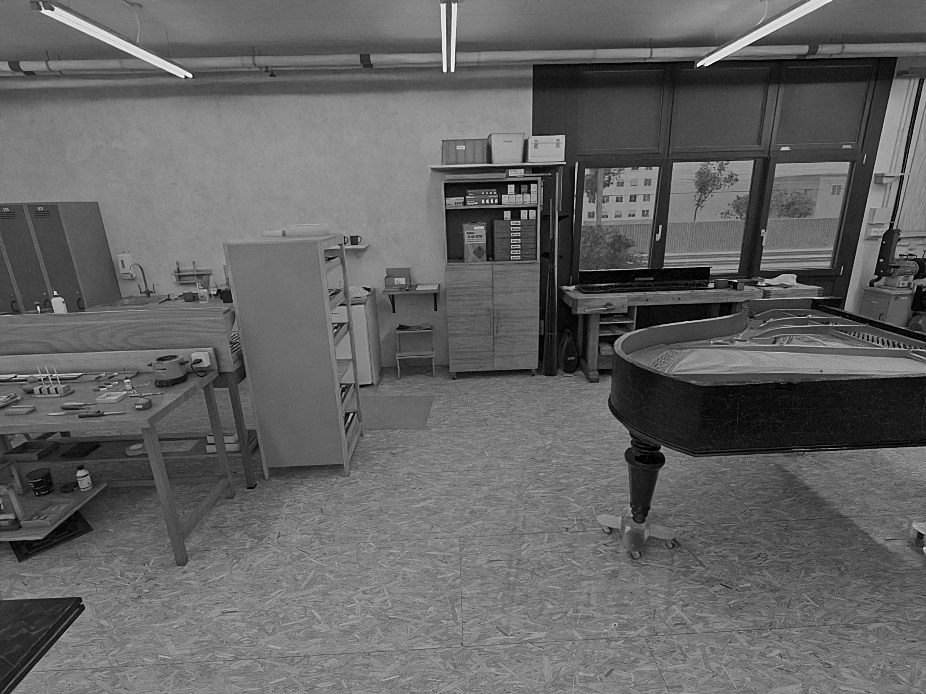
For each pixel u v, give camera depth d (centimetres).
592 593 222.6
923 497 284.2
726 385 185.2
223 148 463.2
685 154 482.9
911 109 478.0
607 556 245.2
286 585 232.7
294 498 301.6
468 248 456.2
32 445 319.8
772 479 306.4
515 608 215.7
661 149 481.1
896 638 195.8
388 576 236.4
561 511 281.4
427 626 207.9
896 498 284.0
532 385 472.3
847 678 180.4
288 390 303.4
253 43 398.4
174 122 454.7
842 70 468.6
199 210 479.2
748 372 213.9
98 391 253.2
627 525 262.7
